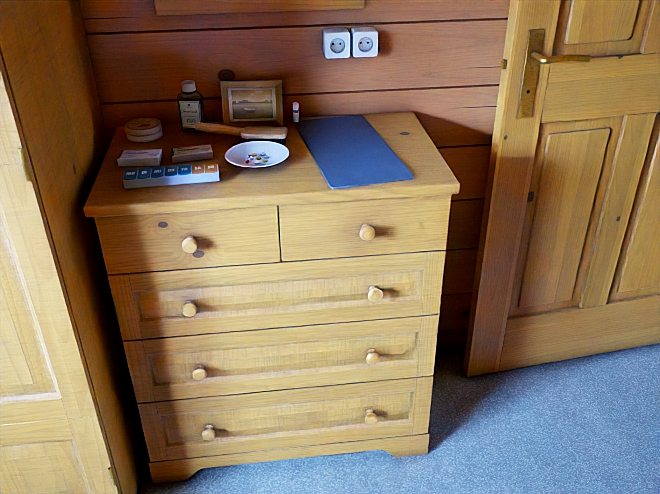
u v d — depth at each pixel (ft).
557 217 6.110
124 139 5.277
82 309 4.485
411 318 5.211
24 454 4.801
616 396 6.717
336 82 5.620
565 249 6.339
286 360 5.281
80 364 4.418
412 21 5.436
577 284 6.653
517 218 5.982
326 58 5.501
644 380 6.912
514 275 6.392
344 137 5.257
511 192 5.815
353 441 5.886
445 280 6.891
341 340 5.273
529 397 6.712
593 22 5.169
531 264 6.338
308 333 5.159
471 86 5.801
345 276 4.946
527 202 5.968
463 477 5.877
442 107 5.864
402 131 5.388
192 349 5.097
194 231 4.552
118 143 5.209
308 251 4.757
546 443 6.201
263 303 4.966
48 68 4.121
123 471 5.311
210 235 4.584
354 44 5.318
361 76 5.620
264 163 4.825
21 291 4.092
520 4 4.933
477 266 6.282
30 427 4.657
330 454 5.929
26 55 3.737
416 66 5.635
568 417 6.477
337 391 5.529
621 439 6.237
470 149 6.120
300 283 4.923
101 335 4.933
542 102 5.414
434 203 4.678
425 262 4.943
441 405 6.624
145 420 5.426
